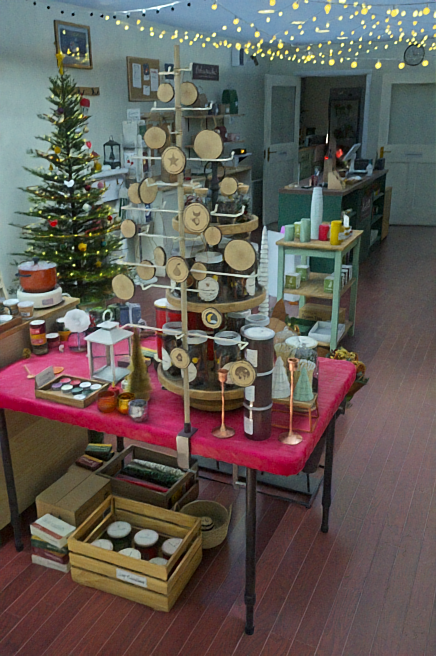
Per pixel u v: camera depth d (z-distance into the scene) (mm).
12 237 4776
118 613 2144
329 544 2468
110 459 2799
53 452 2711
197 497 2759
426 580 2277
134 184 1677
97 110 5524
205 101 6977
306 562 2373
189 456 1825
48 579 2302
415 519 2610
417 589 2236
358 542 2478
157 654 1983
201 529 2516
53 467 2726
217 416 1936
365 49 8497
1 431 2256
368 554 2411
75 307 2713
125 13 5551
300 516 2637
